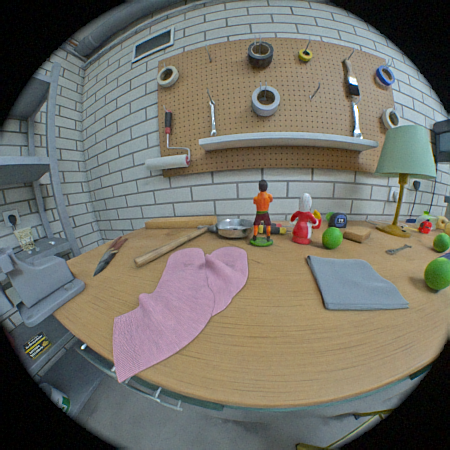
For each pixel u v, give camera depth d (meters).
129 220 0.768
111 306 0.159
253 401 0.066
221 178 0.604
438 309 0.067
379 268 0.194
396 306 0.106
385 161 0.303
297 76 0.378
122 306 0.162
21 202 0.321
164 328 0.125
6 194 0.237
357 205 0.532
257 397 0.068
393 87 0.278
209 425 0.309
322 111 0.414
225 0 0.244
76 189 0.657
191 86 0.454
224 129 0.508
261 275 0.235
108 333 0.116
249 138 0.426
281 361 0.096
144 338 0.118
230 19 0.306
